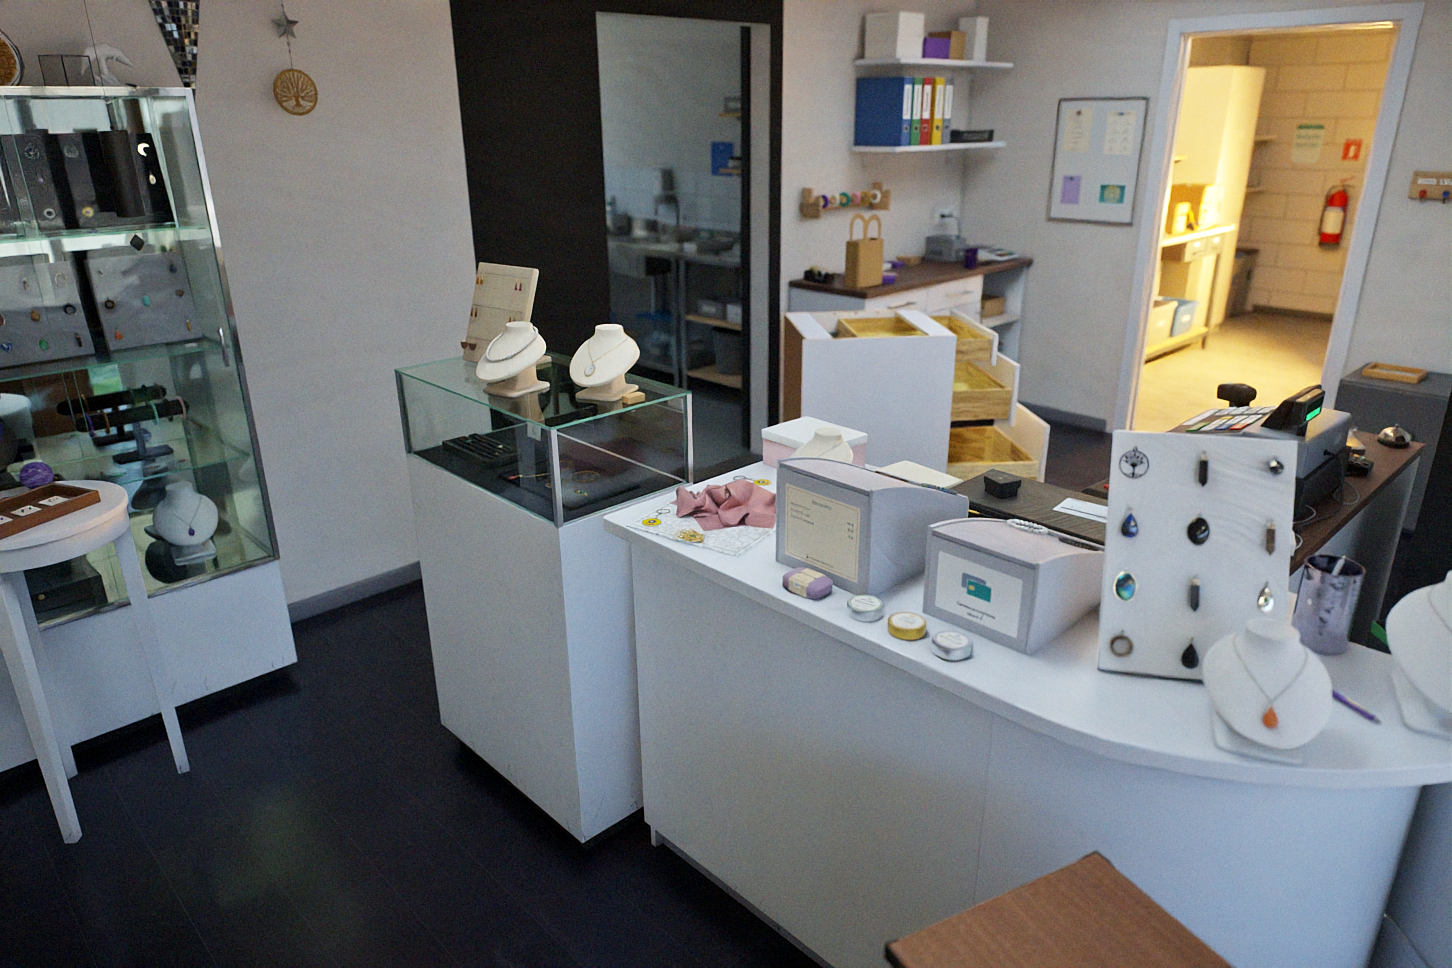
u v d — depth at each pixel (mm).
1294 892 1377
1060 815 1450
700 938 2112
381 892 2245
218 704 2968
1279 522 1401
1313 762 1244
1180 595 1424
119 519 2330
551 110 3661
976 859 1587
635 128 6681
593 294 4008
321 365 3294
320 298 3236
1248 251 8141
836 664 1712
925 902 1701
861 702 1691
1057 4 4994
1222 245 6887
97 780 2633
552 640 2157
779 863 1987
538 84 3597
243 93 2924
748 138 4576
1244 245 8415
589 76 3739
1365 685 1408
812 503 1703
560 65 3641
